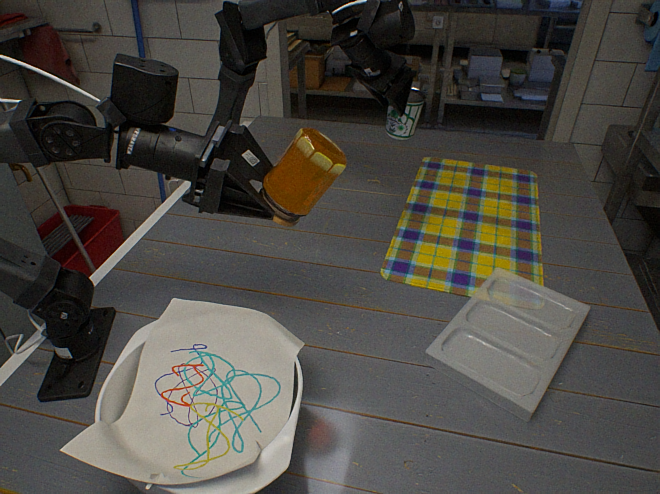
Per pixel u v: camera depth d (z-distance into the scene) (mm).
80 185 2377
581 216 1109
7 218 1563
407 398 702
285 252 996
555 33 5662
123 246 1018
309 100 4352
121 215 2439
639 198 1381
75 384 709
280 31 1761
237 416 562
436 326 822
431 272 936
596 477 604
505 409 686
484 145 1434
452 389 715
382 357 766
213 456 526
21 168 2006
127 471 467
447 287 900
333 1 787
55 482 599
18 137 533
